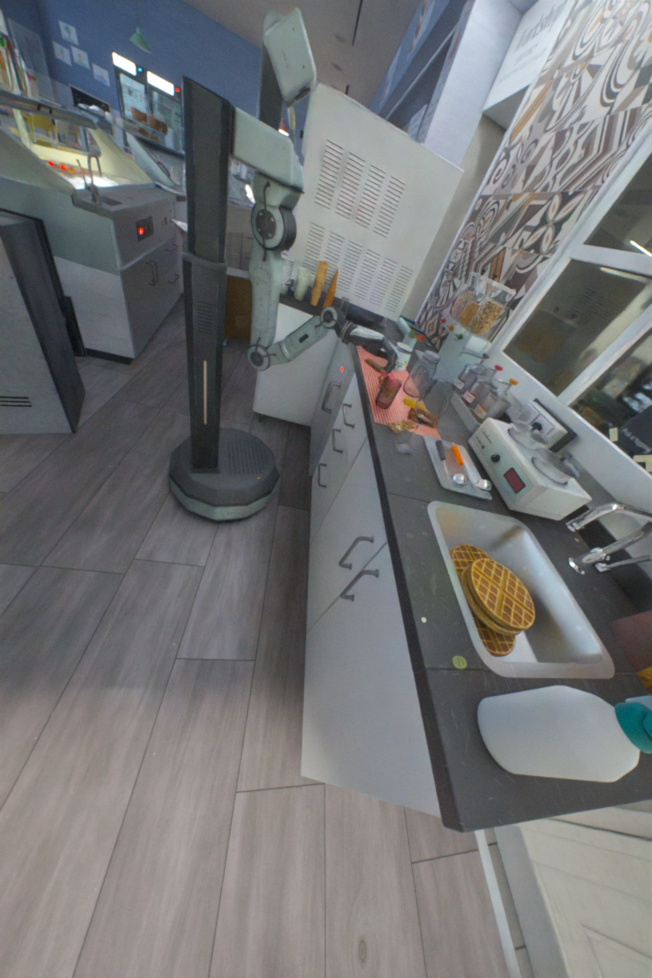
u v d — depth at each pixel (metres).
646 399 2.680
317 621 1.058
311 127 1.252
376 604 0.628
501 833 0.984
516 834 0.939
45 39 5.954
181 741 0.903
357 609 0.721
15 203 1.430
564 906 0.797
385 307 1.787
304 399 2.037
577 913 0.769
